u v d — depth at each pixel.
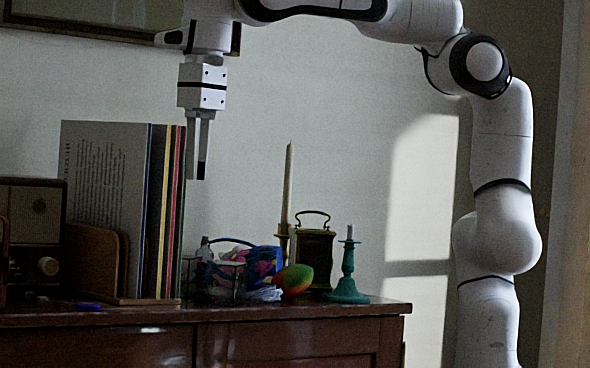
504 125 2.175
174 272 2.235
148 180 2.237
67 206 2.377
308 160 2.934
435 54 2.191
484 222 2.157
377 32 2.132
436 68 2.195
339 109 2.987
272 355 2.325
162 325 2.165
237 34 2.749
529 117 2.195
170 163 2.221
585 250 2.685
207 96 2.084
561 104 2.646
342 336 2.438
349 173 3.021
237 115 2.790
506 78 2.140
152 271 2.215
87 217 2.317
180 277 2.236
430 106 3.189
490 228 2.138
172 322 2.161
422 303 3.216
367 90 3.043
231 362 2.267
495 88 2.131
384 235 3.111
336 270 3.014
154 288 2.208
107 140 2.272
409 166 3.153
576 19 2.623
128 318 2.100
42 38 2.461
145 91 2.628
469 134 3.292
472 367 2.192
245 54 2.794
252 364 2.306
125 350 2.113
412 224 3.173
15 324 1.961
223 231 2.785
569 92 2.631
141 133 2.184
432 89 3.191
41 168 2.479
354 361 2.473
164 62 2.654
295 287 2.414
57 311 2.030
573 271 2.659
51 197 2.193
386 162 3.100
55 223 2.201
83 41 2.522
